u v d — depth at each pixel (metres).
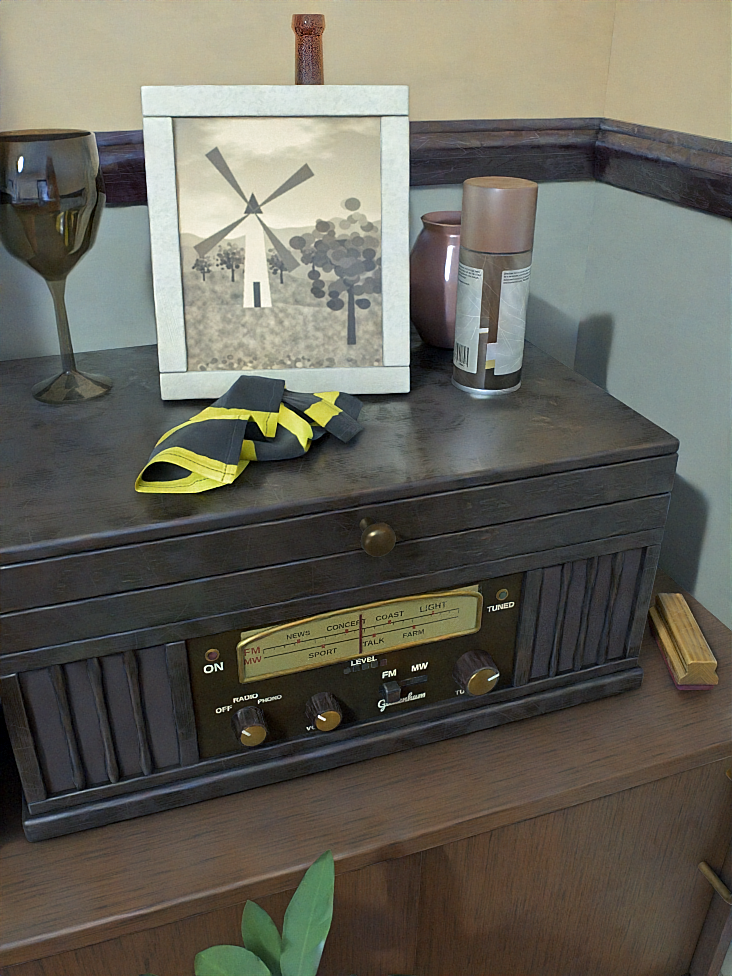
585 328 1.081
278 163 0.666
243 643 0.605
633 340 0.992
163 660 0.593
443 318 0.785
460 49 0.891
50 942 0.562
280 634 0.615
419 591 0.634
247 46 0.823
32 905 0.579
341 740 0.676
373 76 0.875
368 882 0.666
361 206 0.680
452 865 0.723
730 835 0.857
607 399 0.720
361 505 0.586
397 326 0.702
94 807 0.618
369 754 0.685
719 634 0.846
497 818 0.660
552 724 0.737
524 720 0.741
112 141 0.812
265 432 0.631
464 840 0.713
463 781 0.681
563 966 0.864
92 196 0.828
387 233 0.682
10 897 0.584
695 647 0.772
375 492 0.582
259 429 0.609
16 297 0.856
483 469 0.608
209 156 0.660
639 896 0.851
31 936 0.559
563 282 1.058
